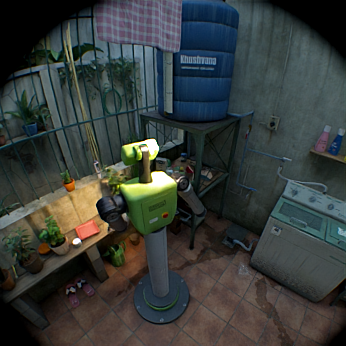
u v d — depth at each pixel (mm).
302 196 1671
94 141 2836
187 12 1044
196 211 1326
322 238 1342
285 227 1503
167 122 1533
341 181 1516
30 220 1308
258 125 1769
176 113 1477
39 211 1344
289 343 1400
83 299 1684
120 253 1922
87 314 1574
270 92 1572
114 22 485
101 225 1694
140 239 2322
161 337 1465
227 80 1398
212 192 2593
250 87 1660
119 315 1593
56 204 1440
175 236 2377
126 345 1396
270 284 1872
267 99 1617
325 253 1363
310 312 1610
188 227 2509
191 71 1265
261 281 1902
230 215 2578
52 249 1320
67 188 1492
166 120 1533
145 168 917
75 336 1406
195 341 1448
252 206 2274
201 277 1936
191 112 1441
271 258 1751
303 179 1738
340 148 1412
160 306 1558
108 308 1637
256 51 1472
